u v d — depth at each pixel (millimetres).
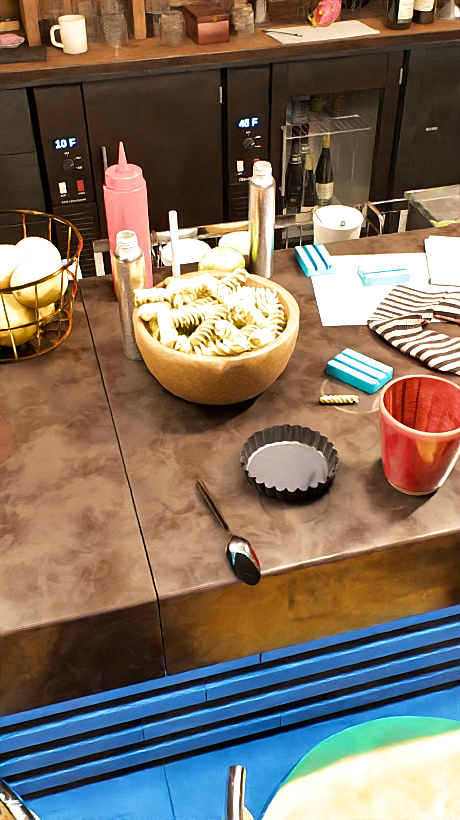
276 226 1263
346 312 1046
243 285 944
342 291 1086
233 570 723
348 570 748
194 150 2728
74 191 2719
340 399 898
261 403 905
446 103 2873
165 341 835
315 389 923
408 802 821
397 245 1184
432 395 788
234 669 1159
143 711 1129
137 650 739
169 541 750
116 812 1192
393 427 732
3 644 683
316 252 1139
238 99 2672
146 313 859
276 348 831
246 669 1159
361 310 1049
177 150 2713
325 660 1173
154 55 2510
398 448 744
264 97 2691
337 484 805
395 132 2922
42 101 2512
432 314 1018
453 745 868
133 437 863
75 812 1193
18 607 695
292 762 1247
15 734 1087
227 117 2701
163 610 712
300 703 1256
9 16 2809
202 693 1140
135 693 1097
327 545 744
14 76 2415
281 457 832
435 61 2758
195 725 1192
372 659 1241
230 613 741
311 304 1063
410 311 1037
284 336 844
